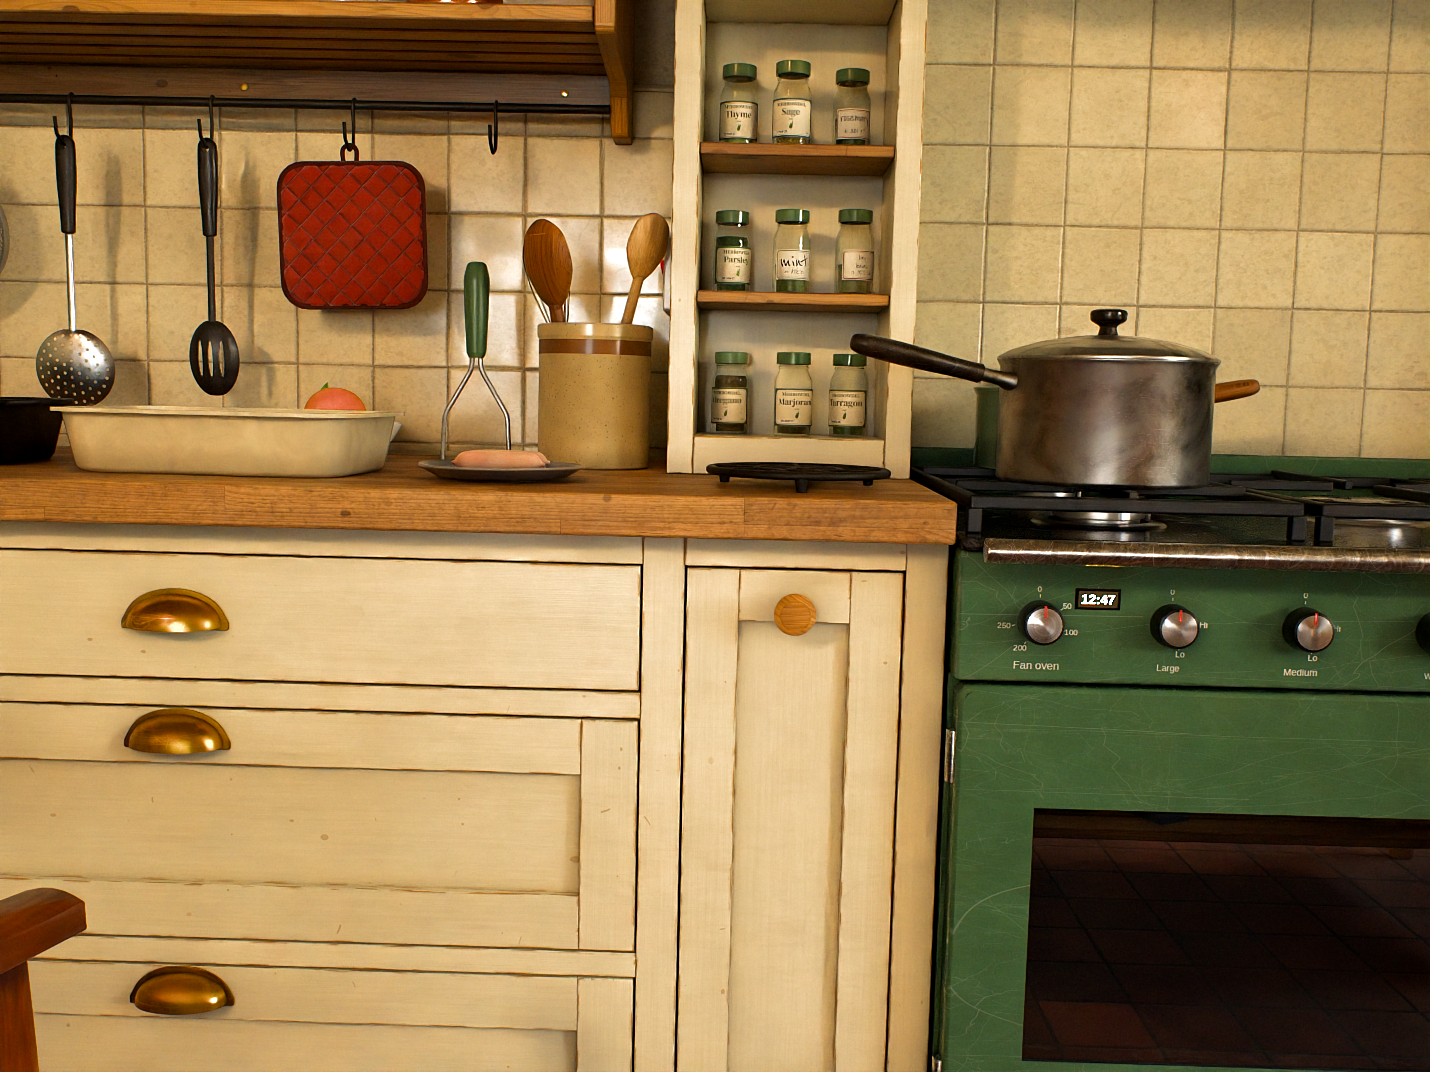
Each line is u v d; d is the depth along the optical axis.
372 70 1.797
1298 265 1.805
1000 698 1.257
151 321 1.846
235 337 1.845
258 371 1.850
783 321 1.673
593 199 1.816
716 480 1.464
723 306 1.604
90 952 1.343
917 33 1.503
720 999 1.334
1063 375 1.315
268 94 1.802
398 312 1.837
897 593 1.288
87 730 1.319
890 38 1.605
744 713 1.311
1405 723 1.251
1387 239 1.799
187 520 1.254
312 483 1.281
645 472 1.578
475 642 1.301
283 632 1.304
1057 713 1.257
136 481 1.255
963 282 1.817
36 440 1.527
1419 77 1.776
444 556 1.294
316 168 1.728
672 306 1.541
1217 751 1.257
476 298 1.629
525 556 1.292
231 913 1.335
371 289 1.746
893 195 1.528
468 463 1.363
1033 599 1.250
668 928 1.327
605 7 1.537
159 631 1.279
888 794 1.308
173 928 1.338
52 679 1.315
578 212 1.818
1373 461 1.784
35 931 0.771
